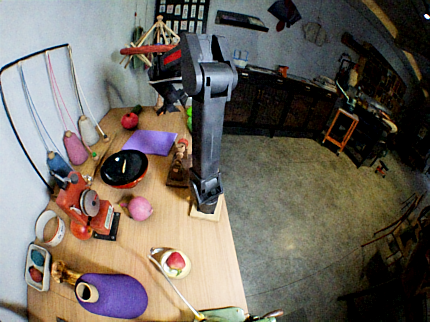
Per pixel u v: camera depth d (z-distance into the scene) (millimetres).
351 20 1523
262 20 1749
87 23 415
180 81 2276
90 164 524
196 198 403
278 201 1575
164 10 1429
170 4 1415
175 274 294
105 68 769
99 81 736
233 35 1909
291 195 1652
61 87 411
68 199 228
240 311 247
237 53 2120
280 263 1067
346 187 1834
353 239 1201
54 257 232
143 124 822
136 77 1419
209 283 315
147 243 371
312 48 2072
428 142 2358
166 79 420
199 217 450
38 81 262
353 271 911
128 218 416
